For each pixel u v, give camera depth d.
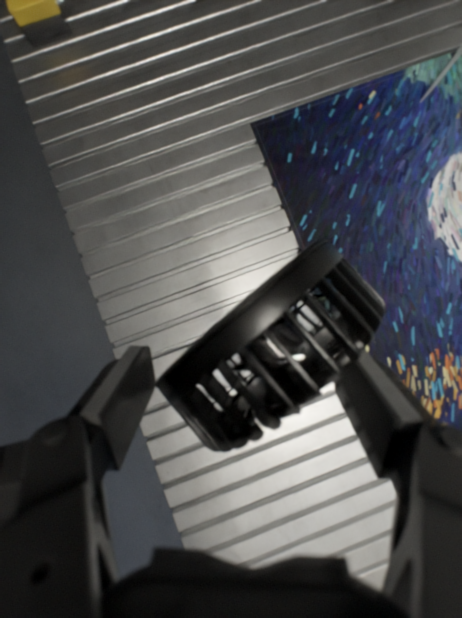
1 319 1.183
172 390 0.088
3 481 0.055
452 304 0.416
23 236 1.203
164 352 0.419
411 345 0.412
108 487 1.152
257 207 0.421
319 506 0.403
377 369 0.080
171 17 0.435
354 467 0.403
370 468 0.402
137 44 0.437
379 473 0.070
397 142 0.429
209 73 0.431
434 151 0.429
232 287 0.414
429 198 0.425
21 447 0.063
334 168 0.425
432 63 0.437
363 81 0.442
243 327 0.073
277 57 0.434
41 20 0.399
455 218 0.423
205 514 0.395
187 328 0.409
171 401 0.094
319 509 0.399
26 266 1.196
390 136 0.429
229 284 0.414
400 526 0.058
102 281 0.411
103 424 0.068
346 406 0.091
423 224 0.422
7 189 1.213
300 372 0.071
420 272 0.418
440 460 0.052
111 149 0.422
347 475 0.401
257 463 0.400
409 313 0.414
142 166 0.422
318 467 0.401
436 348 0.412
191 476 0.404
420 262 0.419
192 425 0.095
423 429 0.058
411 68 0.436
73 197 0.417
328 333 0.109
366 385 0.077
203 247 0.416
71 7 0.434
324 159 0.425
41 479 0.051
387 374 0.084
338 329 0.074
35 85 0.426
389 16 0.441
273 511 0.397
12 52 0.428
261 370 0.072
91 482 0.052
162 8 0.436
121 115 0.426
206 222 0.418
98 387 0.083
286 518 0.404
